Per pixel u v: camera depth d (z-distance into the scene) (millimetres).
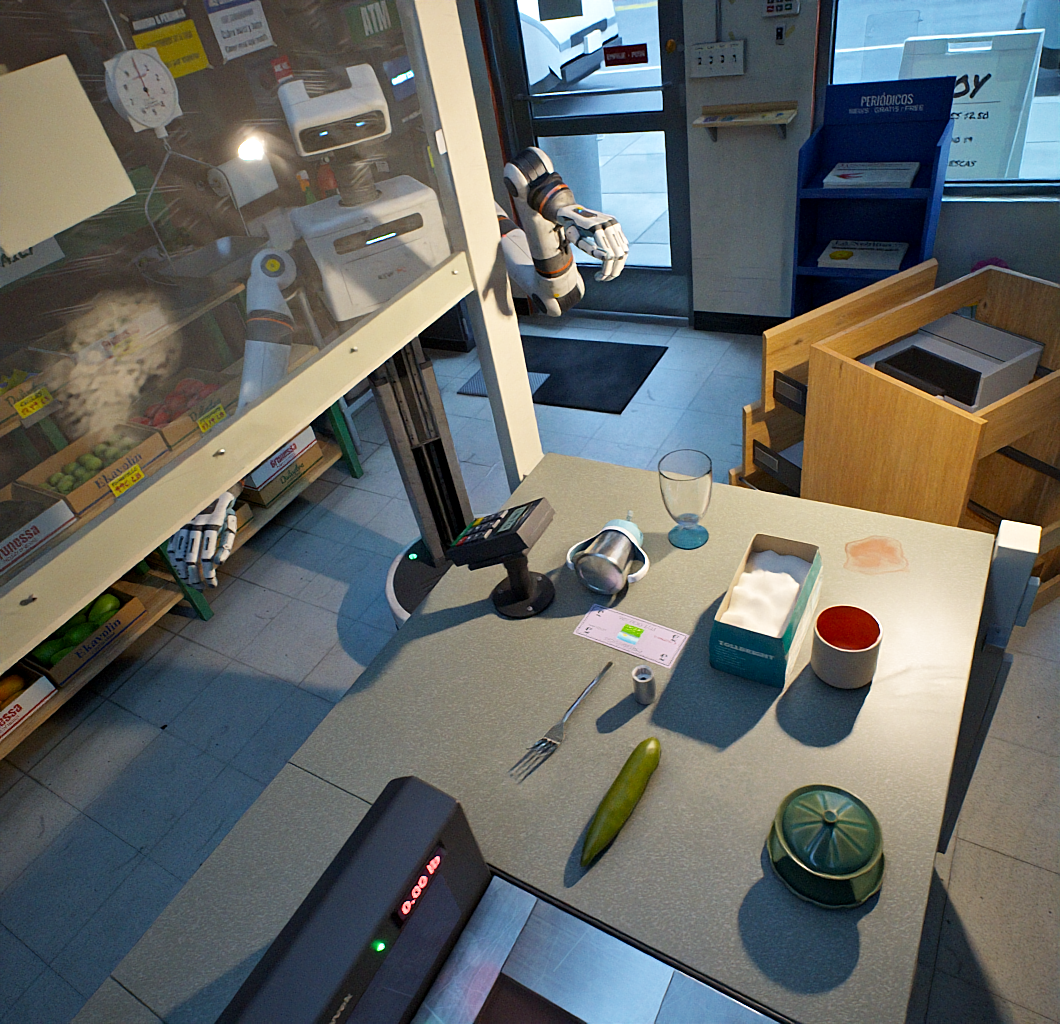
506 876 881
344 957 685
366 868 742
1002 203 2819
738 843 861
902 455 1730
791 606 1046
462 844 808
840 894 798
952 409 1560
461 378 3845
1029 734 1899
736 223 3372
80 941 1931
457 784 983
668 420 3231
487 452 3292
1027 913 1603
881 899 791
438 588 1272
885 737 927
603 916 828
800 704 983
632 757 925
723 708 999
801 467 2289
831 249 3097
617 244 1197
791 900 806
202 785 2229
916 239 3033
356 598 2728
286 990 669
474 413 3561
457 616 1214
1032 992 1499
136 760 2344
